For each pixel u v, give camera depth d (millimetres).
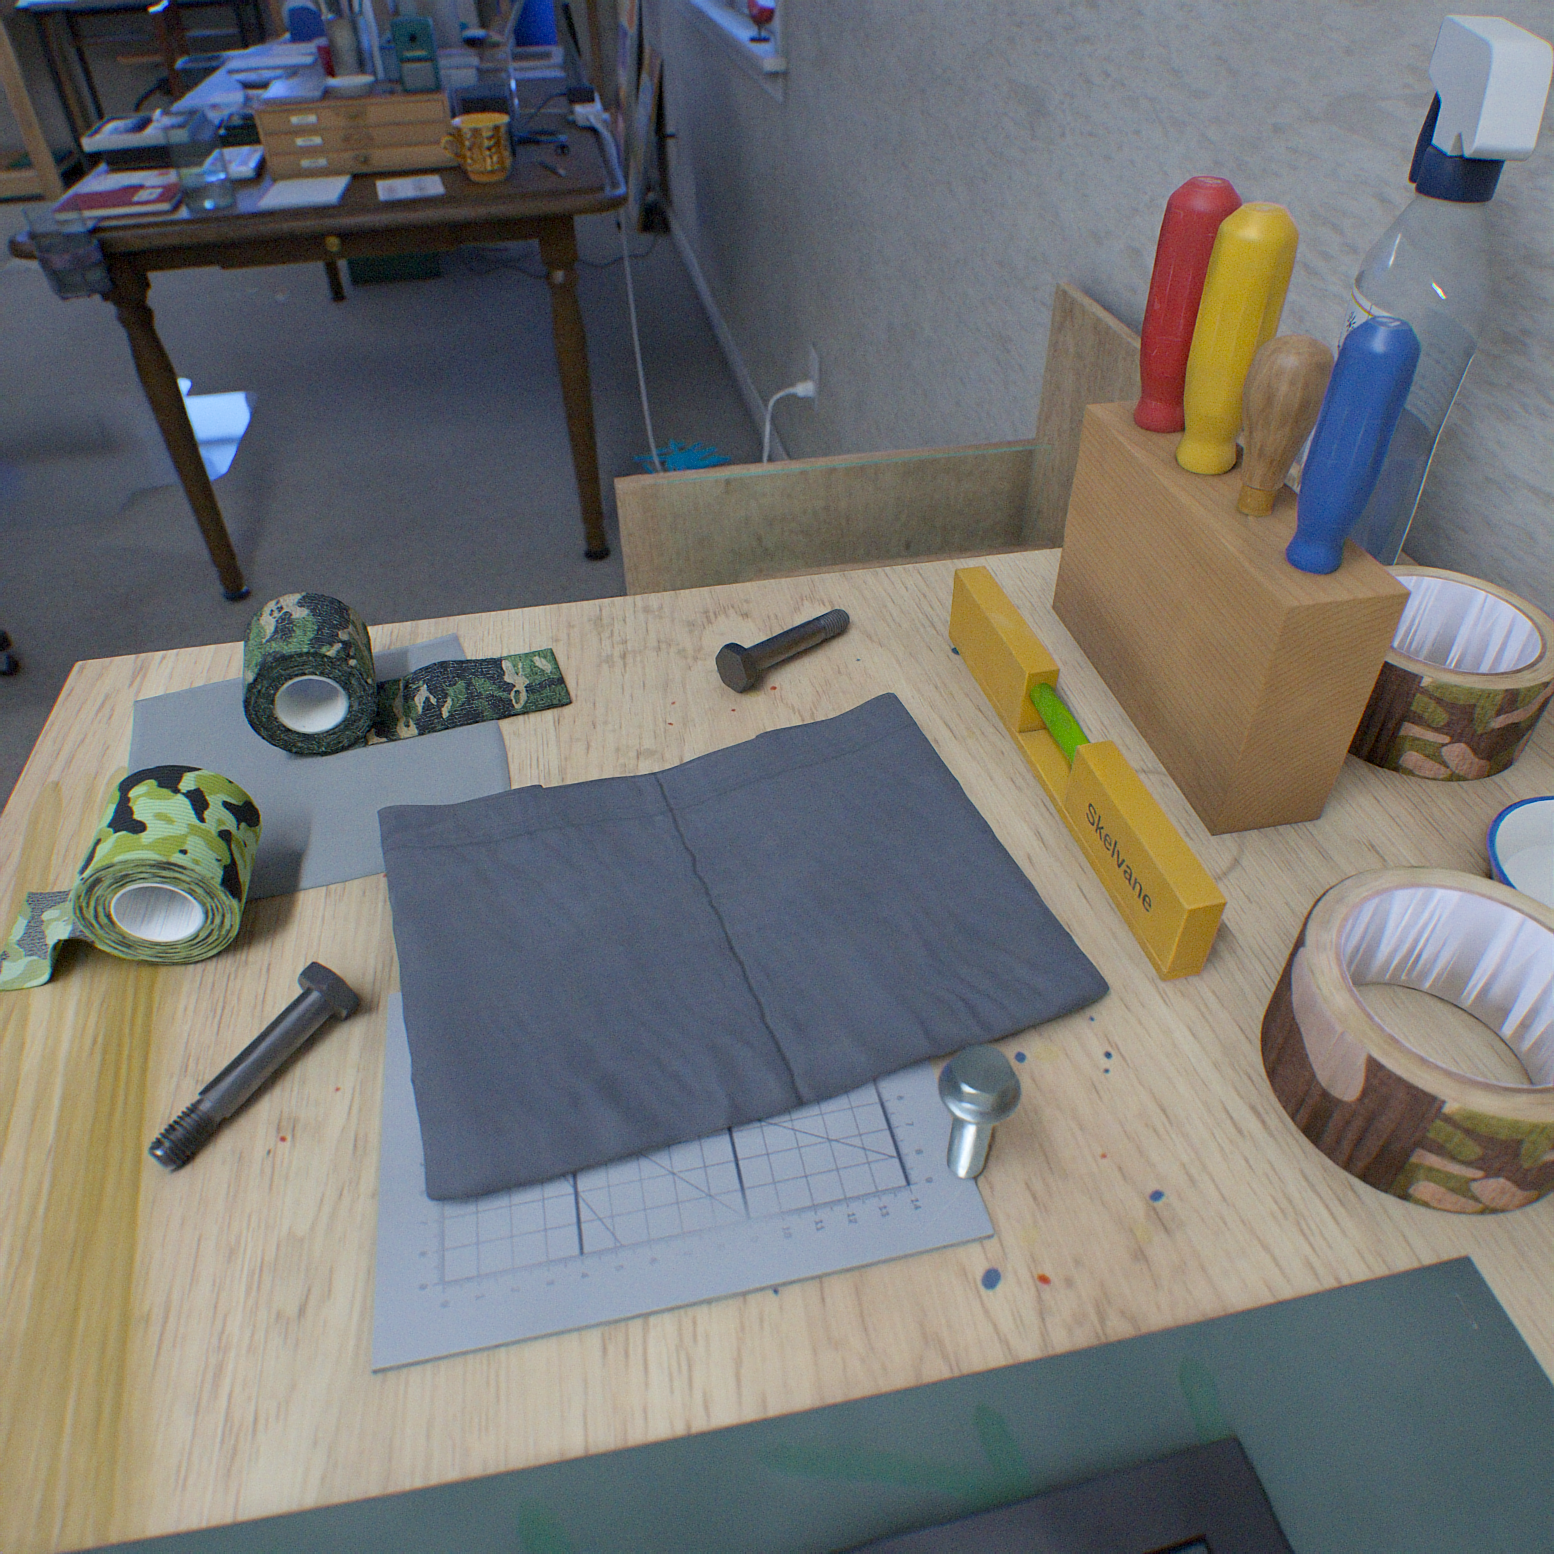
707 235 3405
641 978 390
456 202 1833
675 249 4155
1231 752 433
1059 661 553
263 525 2548
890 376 1671
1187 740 466
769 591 605
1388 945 384
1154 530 469
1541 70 415
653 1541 268
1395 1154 325
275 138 1896
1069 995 382
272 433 2939
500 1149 335
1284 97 699
